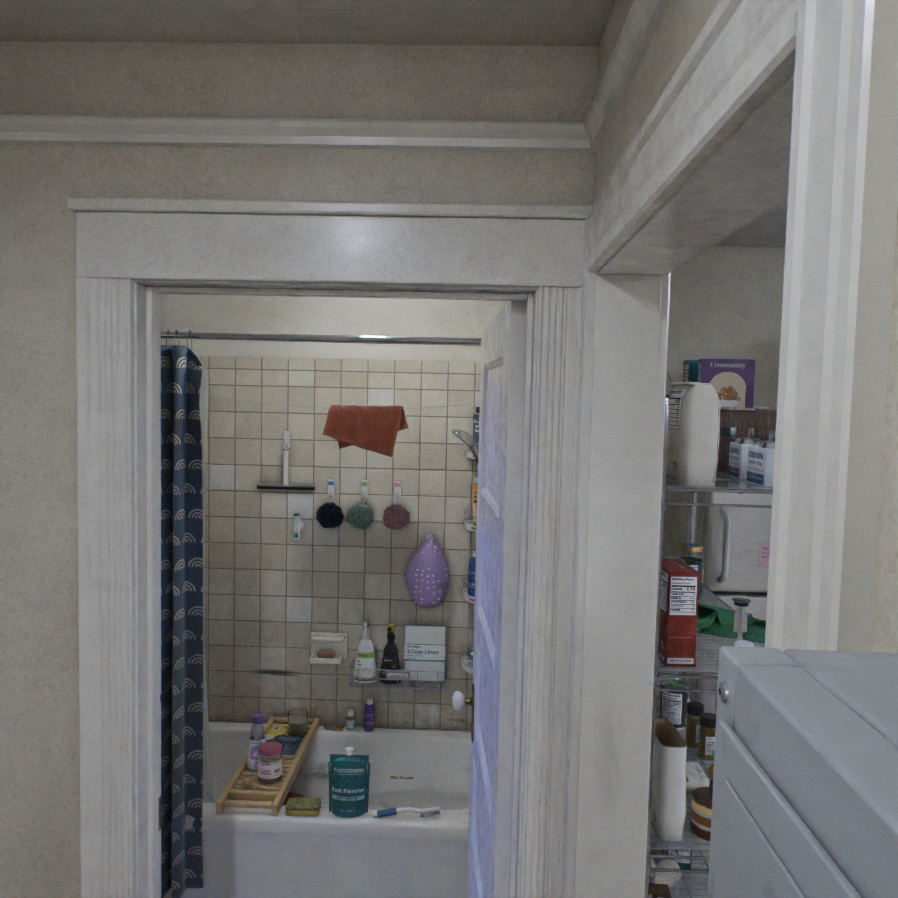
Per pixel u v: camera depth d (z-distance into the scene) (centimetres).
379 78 145.8
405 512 331.3
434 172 146.6
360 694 344.0
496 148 145.4
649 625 143.4
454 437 335.1
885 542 39.9
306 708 345.2
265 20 137.0
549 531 149.1
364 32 140.7
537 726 151.7
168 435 261.7
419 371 333.7
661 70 93.0
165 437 259.9
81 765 154.1
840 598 41.0
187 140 146.7
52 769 156.9
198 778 271.5
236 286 152.1
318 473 338.1
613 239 112.6
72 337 151.0
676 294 329.0
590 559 142.4
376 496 337.9
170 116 147.5
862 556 40.8
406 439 335.8
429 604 333.4
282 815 271.8
